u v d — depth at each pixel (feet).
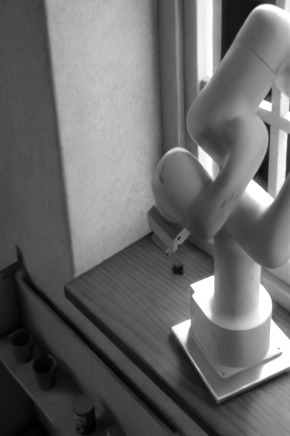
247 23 3.213
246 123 3.176
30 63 4.118
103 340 4.549
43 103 4.149
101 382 4.565
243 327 3.744
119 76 4.334
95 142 4.379
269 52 3.155
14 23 4.117
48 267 4.893
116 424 4.332
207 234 3.274
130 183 4.709
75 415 4.551
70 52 4.025
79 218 4.499
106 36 4.164
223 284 3.722
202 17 4.215
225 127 3.180
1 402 5.601
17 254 5.277
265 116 4.029
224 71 3.213
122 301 4.422
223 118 3.185
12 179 4.903
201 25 4.231
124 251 4.829
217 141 3.204
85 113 4.248
